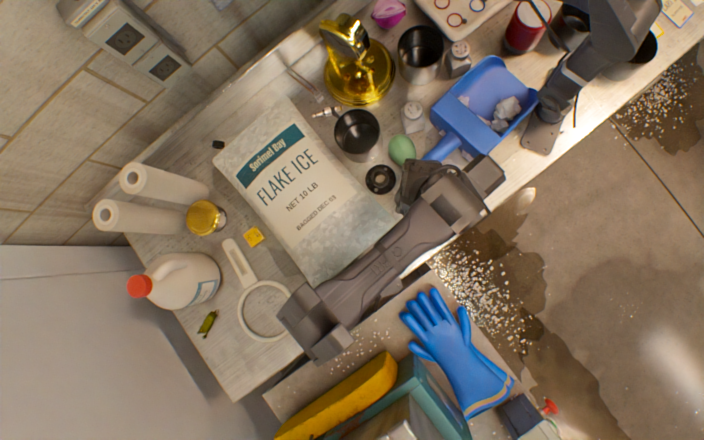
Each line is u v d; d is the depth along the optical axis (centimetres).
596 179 167.4
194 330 97.0
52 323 88.8
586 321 163.1
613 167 166.6
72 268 106.9
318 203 85.0
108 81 76.0
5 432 62.4
